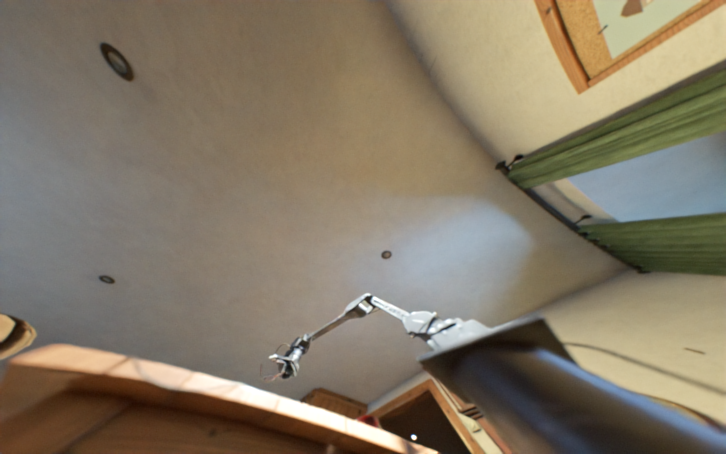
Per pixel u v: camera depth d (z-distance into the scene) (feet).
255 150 4.126
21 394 0.837
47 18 3.676
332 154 4.133
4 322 1.614
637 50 2.570
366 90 3.751
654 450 0.562
